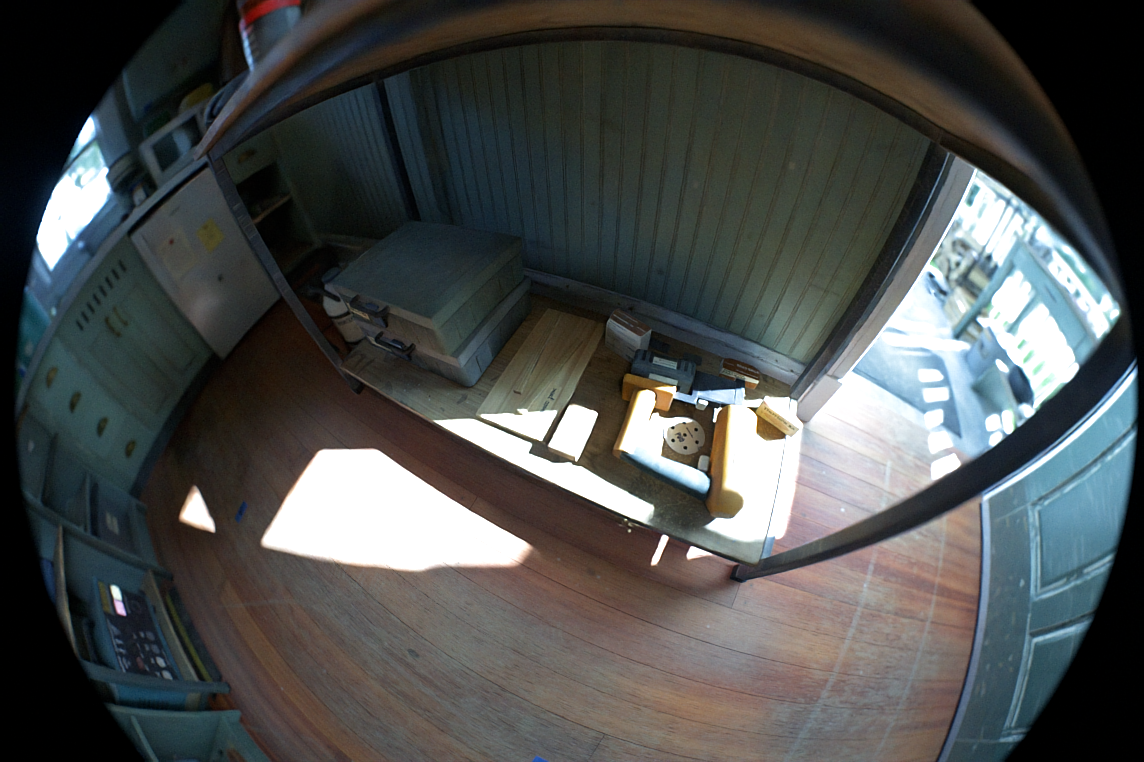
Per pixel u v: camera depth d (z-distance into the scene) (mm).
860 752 302
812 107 319
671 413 721
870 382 930
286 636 520
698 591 633
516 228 843
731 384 695
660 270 758
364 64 293
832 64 191
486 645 577
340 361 828
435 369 759
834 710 407
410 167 786
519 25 280
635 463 615
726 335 799
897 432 814
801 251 542
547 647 578
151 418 680
